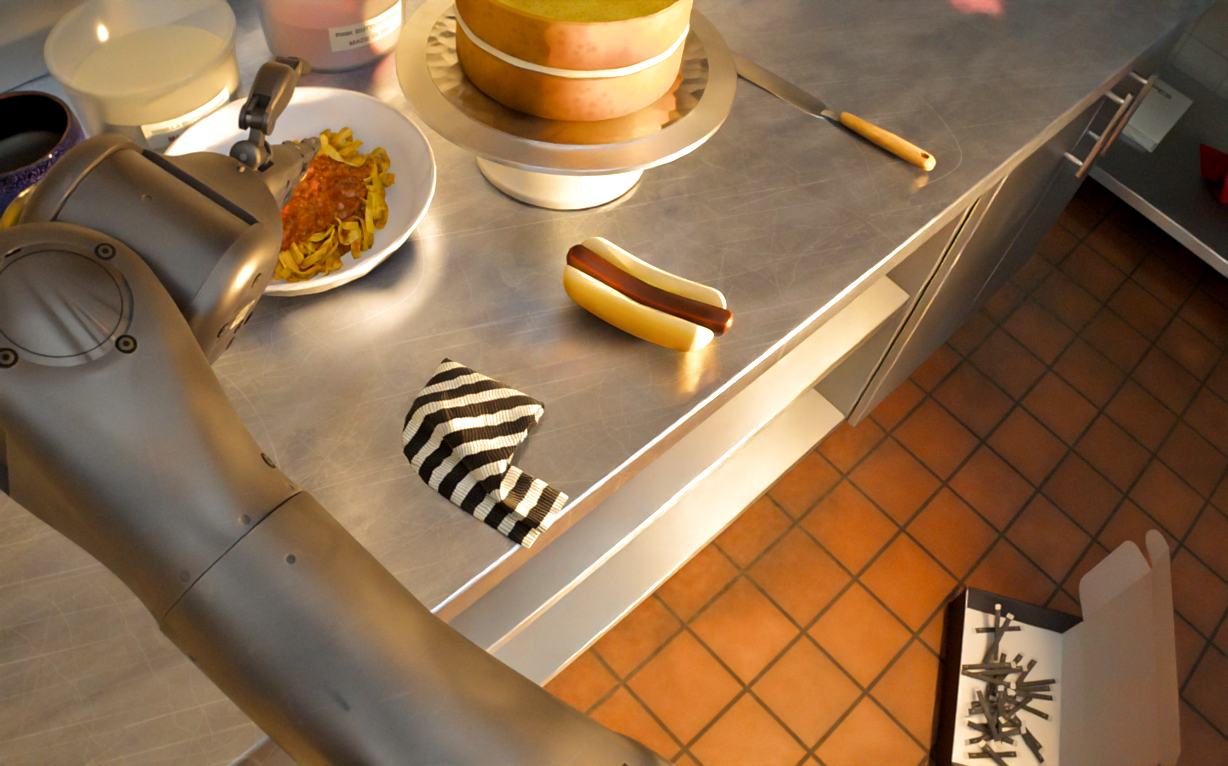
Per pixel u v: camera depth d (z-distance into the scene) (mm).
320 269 743
